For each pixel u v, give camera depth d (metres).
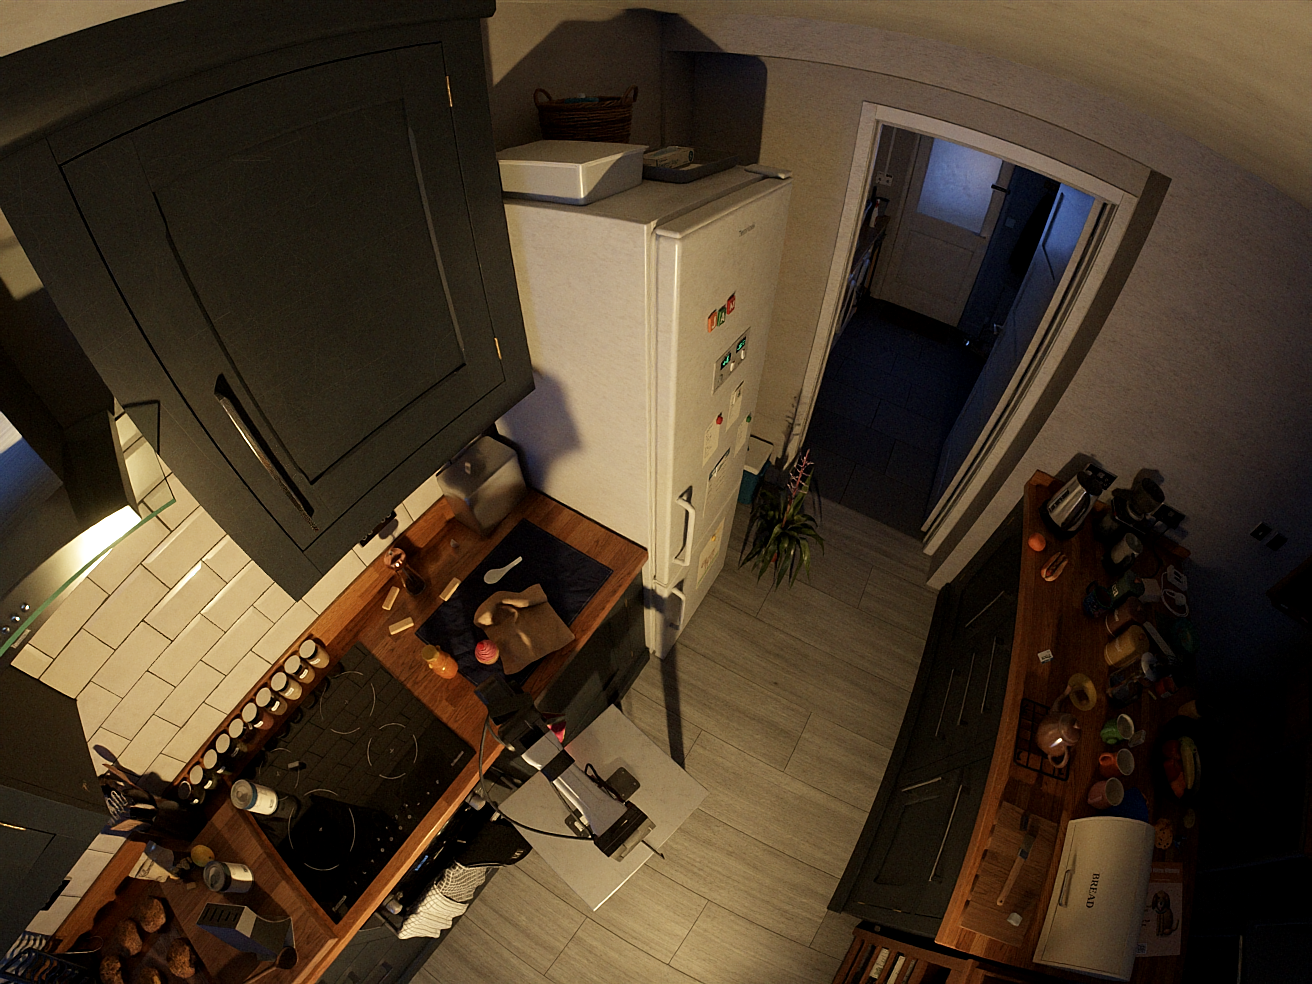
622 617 1.555
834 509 2.711
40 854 0.244
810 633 2.194
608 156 0.778
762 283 1.162
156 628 0.676
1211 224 0.730
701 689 2.015
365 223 0.589
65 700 0.459
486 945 1.244
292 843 0.782
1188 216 0.770
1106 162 0.957
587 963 1.233
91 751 0.517
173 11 0.199
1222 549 1.194
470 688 1.126
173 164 0.306
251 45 0.295
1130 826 0.659
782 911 1.372
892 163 3.626
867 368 3.707
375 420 0.769
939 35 0.818
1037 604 1.280
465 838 1.091
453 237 0.737
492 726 1.064
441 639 1.212
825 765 1.770
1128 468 1.345
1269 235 0.611
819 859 1.505
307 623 1.089
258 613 0.933
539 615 1.276
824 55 1.107
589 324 0.954
